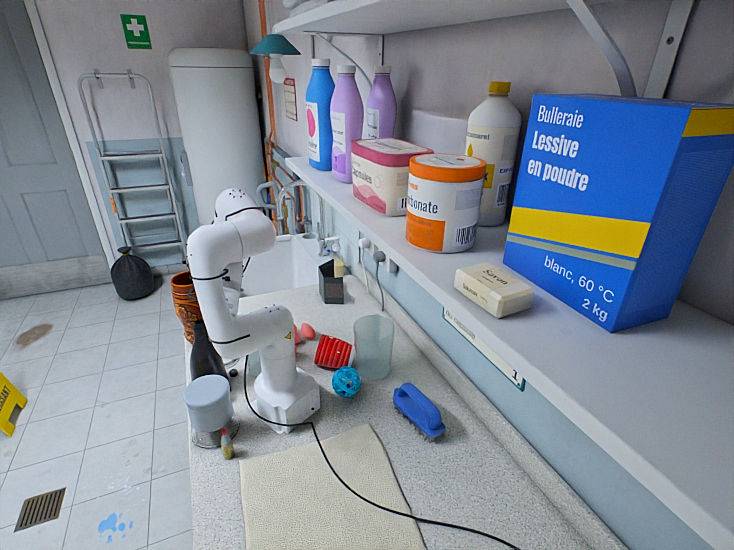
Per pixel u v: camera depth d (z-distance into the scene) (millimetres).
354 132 940
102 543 1552
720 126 358
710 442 314
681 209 390
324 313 1361
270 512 749
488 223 730
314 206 2052
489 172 688
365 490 790
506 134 659
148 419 2096
